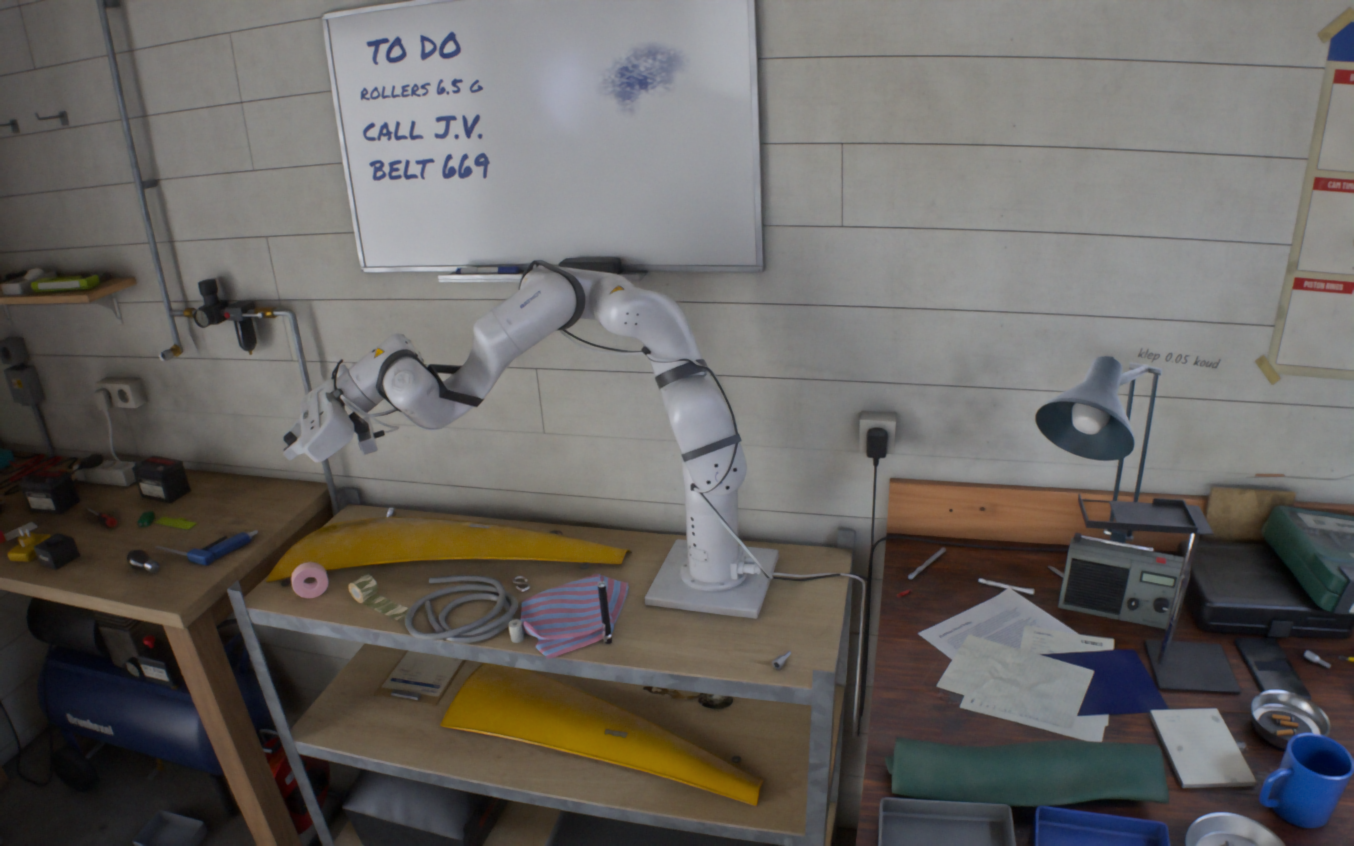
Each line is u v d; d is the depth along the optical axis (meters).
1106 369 1.084
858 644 1.861
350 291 1.817
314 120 1.672
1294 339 1.366
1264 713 1.154
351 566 1.726
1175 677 1.245
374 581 1.666
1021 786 1.065
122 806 2.236
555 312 1.355
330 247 1.785
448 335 1.800
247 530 1.860
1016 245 1.439
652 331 1.389
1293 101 1.219
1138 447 1.524
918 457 1.648
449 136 1.606
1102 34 1.262
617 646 1.505
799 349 1.620
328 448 1.330
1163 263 1.382
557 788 1.666
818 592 1.614
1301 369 1.382
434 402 1.370
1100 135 1.328
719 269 1.580
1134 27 1.244
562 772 1.705
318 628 1.618
